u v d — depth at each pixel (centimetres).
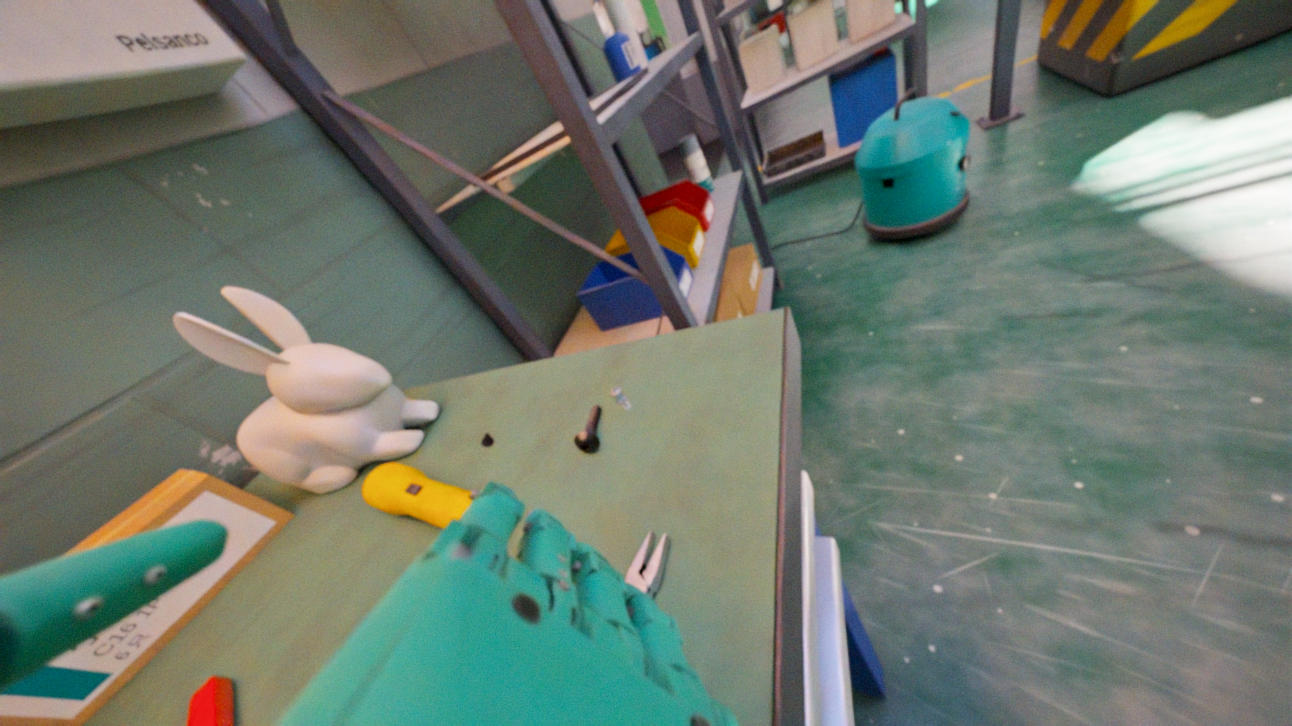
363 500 38.3
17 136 47.7
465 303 90.4
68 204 49.1
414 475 32.2
